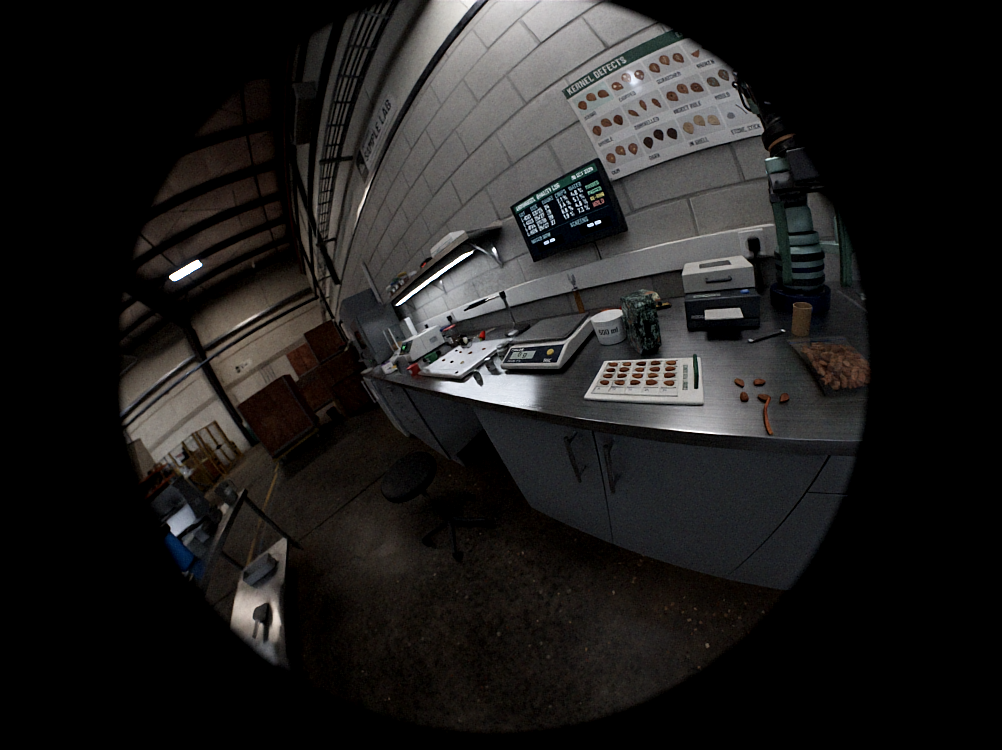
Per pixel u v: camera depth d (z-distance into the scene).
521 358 0.687
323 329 6.832
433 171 1.094
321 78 0.964
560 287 0.976
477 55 0.499
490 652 0.470
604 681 0.255
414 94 0.781
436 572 0.908
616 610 0.486
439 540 1.113
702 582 0.404
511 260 1.135
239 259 5.791
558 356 0.588
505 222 1.023
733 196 0.372
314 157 2.112
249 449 6.578
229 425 6.326
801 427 0.129
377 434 2.912
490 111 0.686
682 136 0.367
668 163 0.456
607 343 0.594
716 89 0.195
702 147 0.348
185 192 1.801
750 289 0.318
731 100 0.189
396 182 1.348
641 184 0.559
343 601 0.759
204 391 5.546
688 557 0.398
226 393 6.358
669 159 0.442
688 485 0.320
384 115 1.002
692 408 0.275
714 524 0.299
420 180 1.200
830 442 0.087
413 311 2.219
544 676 0.335
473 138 0.824
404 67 0.674
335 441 3.302
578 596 0.602
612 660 0.316
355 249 2.529
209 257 4.263
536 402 0.500
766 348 0.262
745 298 0.313
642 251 0.658
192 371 2.847
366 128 1.181
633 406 0.350
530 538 0.958
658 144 0.433
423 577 0.890
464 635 0.559
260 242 5.991
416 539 1.158
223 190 2.835
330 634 0.540
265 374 7.793
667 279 0.682
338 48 0.681
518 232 1.010
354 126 1.244
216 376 6.021
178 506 0.440
